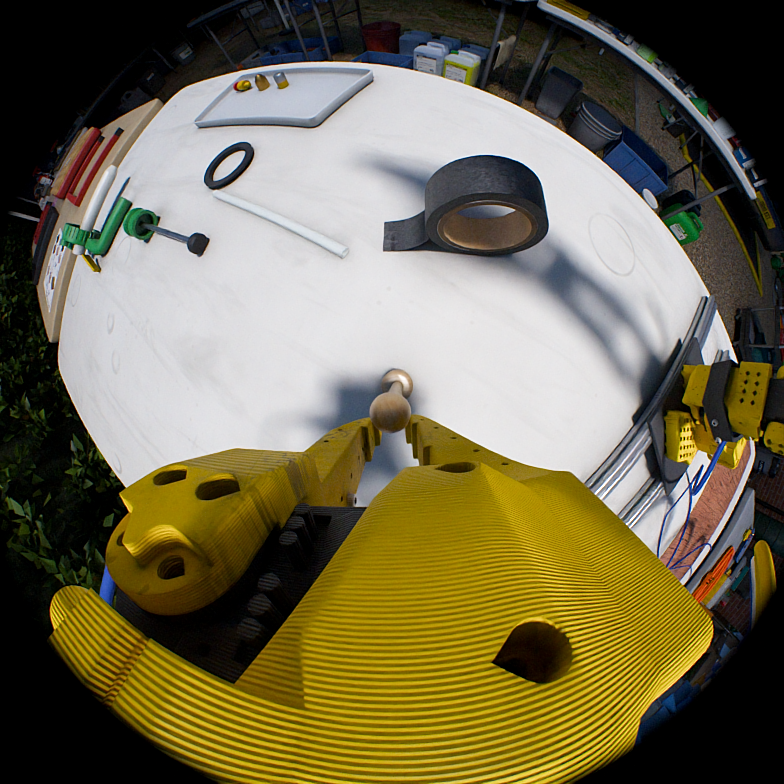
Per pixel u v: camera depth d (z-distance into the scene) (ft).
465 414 0.573
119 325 0.586
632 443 0.514
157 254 0.540
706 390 0.288
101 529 0.687
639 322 0.506
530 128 0.425
